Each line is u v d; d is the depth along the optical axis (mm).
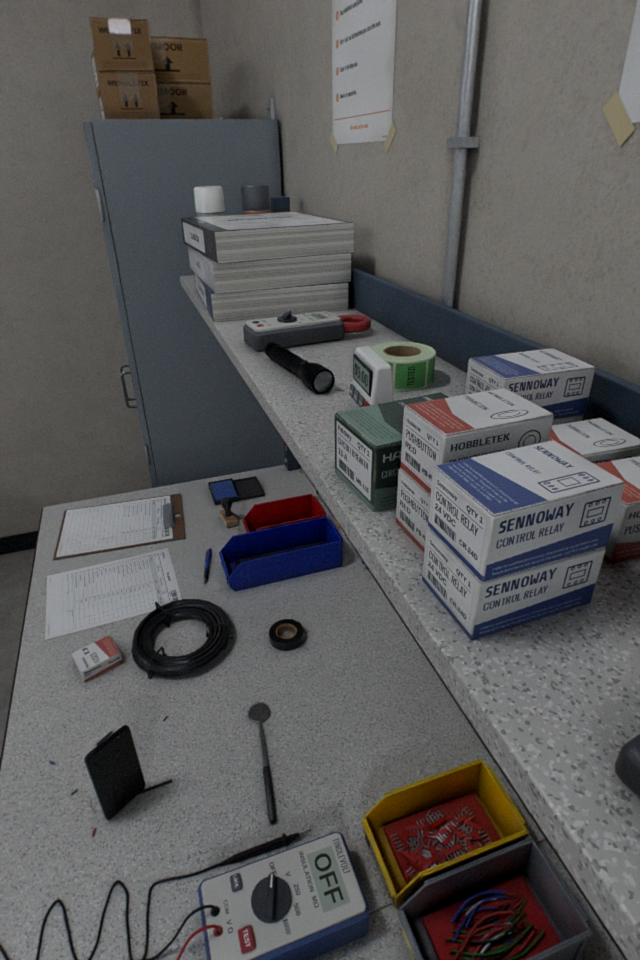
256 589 1262
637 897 219
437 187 820
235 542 1320
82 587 1279
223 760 905
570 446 445
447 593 352
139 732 952
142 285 1512
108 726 964
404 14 823
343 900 681
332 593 1246
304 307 1038
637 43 487
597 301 579
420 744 923
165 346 1605
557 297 631
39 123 2133
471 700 305
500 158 681
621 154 522
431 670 1055
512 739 279
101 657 1061
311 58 1183
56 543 1430
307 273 1013
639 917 213
